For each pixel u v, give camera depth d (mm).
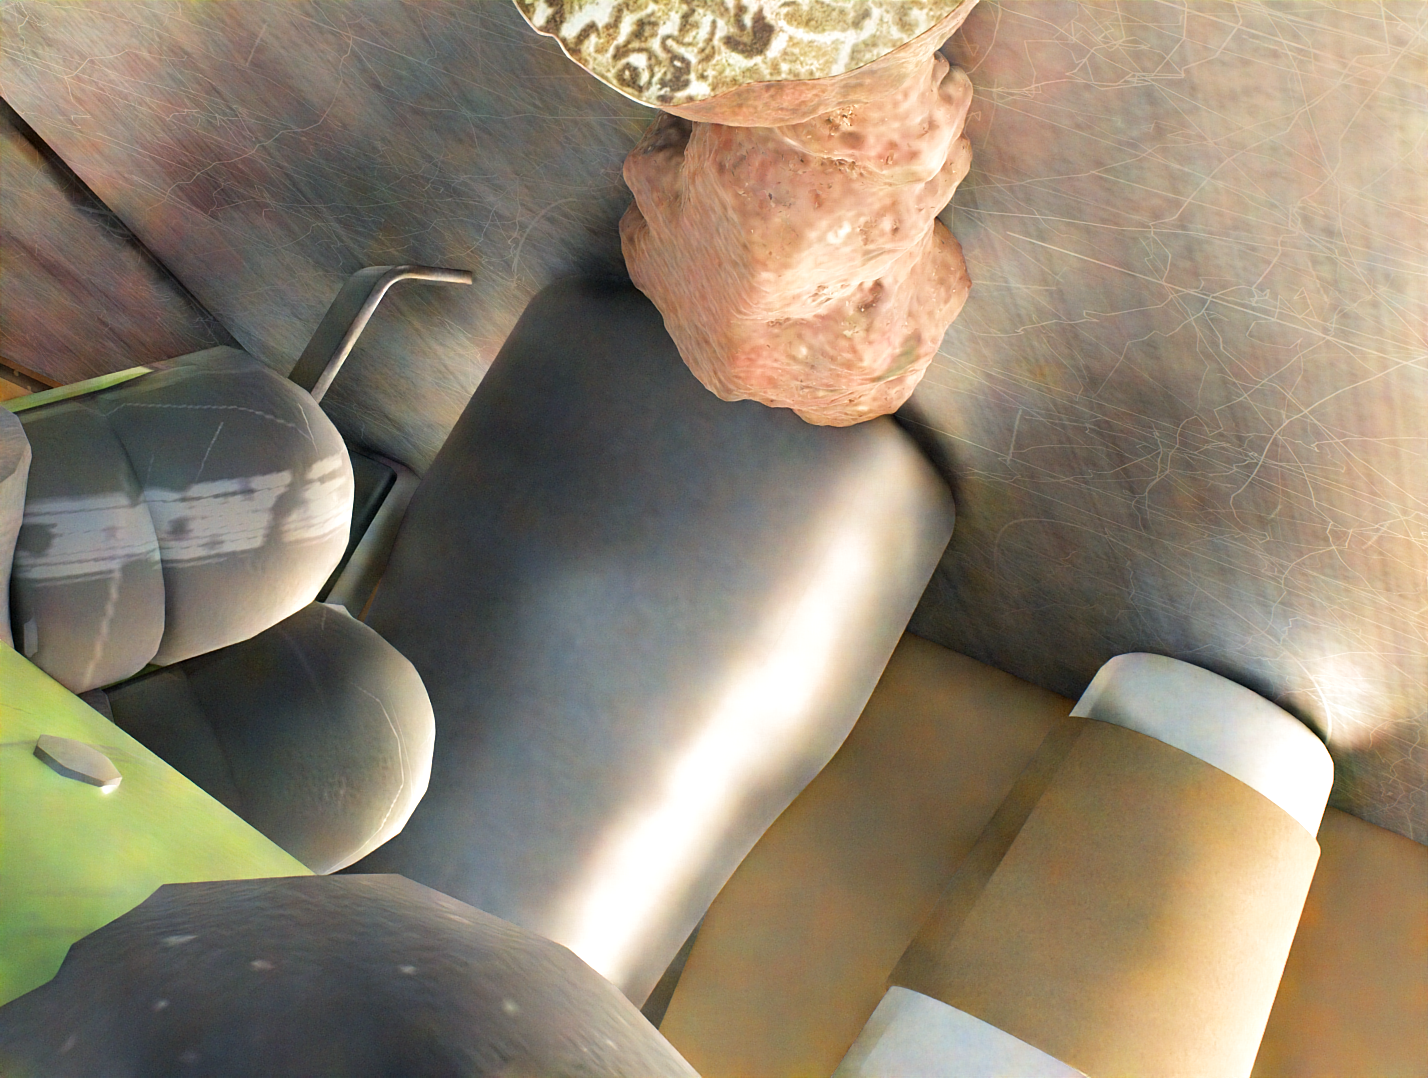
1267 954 403
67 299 673
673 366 379
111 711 122
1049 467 372
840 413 318
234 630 113
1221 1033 395
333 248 479
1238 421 318
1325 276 270
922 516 390
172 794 57
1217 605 387
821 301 282
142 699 123
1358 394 292
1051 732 430
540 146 366
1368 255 261
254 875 54
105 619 107
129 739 62
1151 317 304
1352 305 273
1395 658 366
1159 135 262
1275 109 244
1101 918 396
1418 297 263
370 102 390
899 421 390
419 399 555
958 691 493
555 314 398
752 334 293
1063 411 348
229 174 472
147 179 509
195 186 494
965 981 400
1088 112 266
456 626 376
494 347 481
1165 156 265
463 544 381
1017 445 371
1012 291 320
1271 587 367
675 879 374
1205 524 358
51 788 53
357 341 537
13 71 490
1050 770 419
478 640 373
